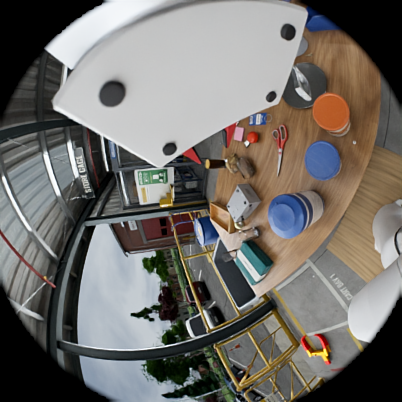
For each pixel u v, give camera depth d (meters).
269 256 0.531
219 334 1.027
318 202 0.259
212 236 1.883
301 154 0.339
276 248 0.491
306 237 0.350
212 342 0.929
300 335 0.735
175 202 3.226
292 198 0.237
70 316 0.817
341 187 0.222
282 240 0.459
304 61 0.174
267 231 0.543
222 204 0.943
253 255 0.569
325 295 0.656
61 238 1.555
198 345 0.886
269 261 0.509
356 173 0.170
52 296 0.656
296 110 0.303
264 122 0.460
